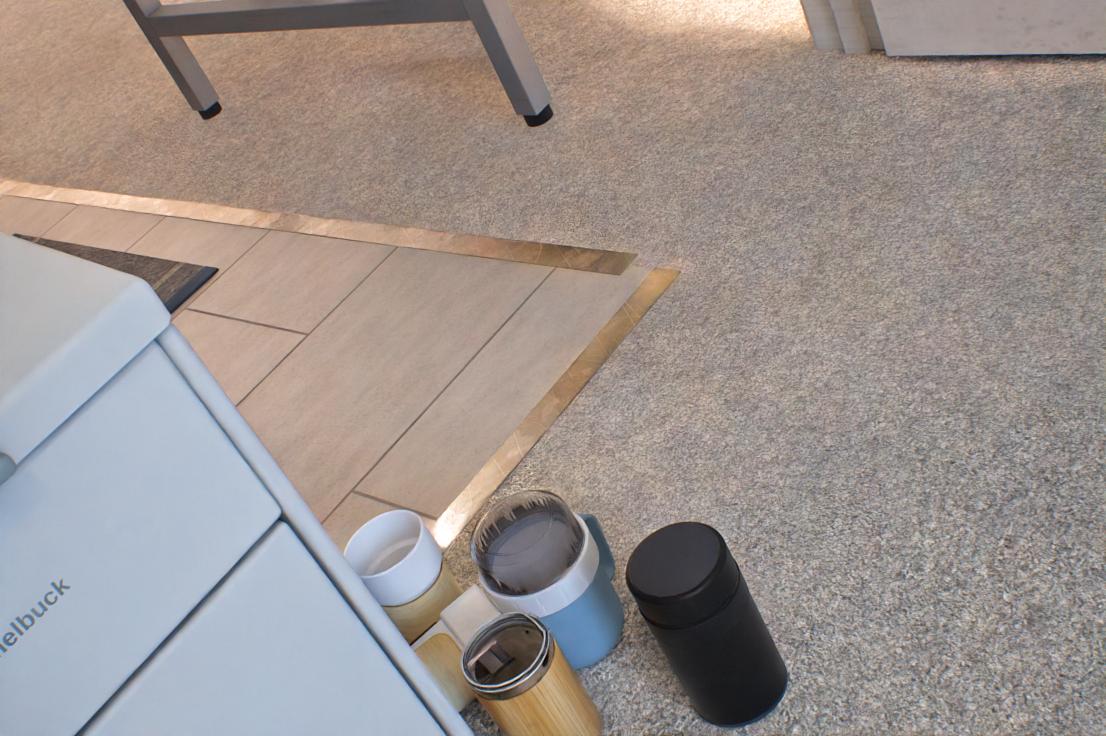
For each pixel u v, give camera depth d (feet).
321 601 2.241
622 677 3.766
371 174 6.893
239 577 2.117
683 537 3.322
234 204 7.293
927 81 5.475
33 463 1.842
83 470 1.897
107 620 1.959
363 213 6.593
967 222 4.686
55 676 1.912
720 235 5.227
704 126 5.916
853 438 4.114
